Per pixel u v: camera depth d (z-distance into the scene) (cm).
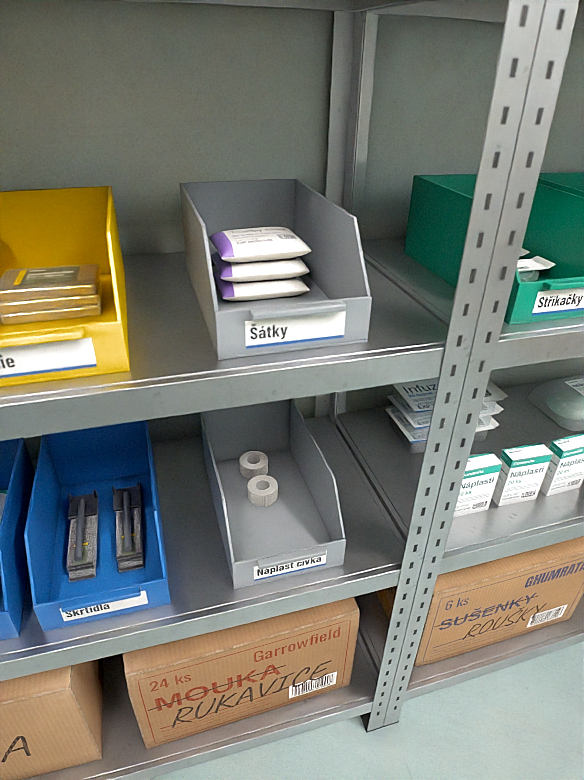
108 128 75.0
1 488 88.1
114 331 49.9
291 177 86.3
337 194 88.2
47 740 82.5
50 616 67.3
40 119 71.9
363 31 73.4
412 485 94.6
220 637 84.6
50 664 67.5
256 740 94.9
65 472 90.1
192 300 68.2
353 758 102.1
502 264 54.5
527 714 109.6
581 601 120.1
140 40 70.5
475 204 49.9
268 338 55.1
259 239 64.5
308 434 87.3
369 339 59.7
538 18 42.5
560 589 106.6
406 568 78.7
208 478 94.0
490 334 59.1
